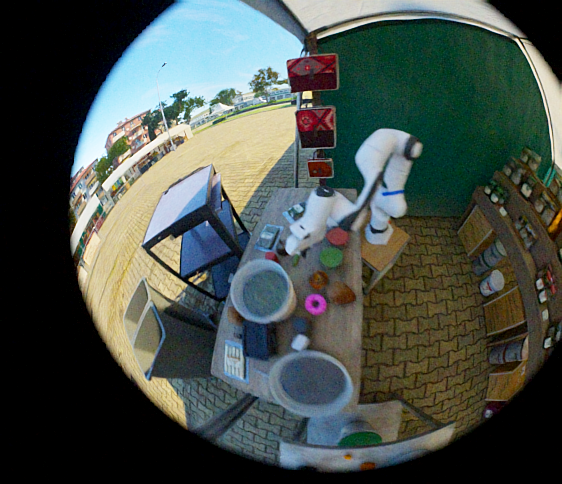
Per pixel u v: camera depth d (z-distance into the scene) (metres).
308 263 0.842
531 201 0.594
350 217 0.517
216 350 0.413
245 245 1.429
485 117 0.799
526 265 0.449
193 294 1.116
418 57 0.631
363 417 0.318
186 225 0.591
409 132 1.157
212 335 0.640
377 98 0.989
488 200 1.024
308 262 0.847
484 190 1.128
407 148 0.513
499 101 0.596
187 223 0.553
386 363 0.756
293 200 1.253
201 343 0.445
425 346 0.795
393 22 0.430
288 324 0.590
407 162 0.632
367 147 0.513
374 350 0.861
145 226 1.884
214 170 0.990
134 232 1.711
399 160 0.635
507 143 0.865
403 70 0.764
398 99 0.955
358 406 0.407
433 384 0.478
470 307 0.928
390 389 0.558
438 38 0.428
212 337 0.611
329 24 0.497
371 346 0.889
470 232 1.365
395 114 1.053
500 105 0.618
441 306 1.032
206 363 0.418
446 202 1.645
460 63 0.529
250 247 0.921
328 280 0.765
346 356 0.473
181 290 1.107
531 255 0.473
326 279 0.747
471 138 1.021
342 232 0.904
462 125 0.953
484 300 0.915
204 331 0.603
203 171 0.896
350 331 0.564
